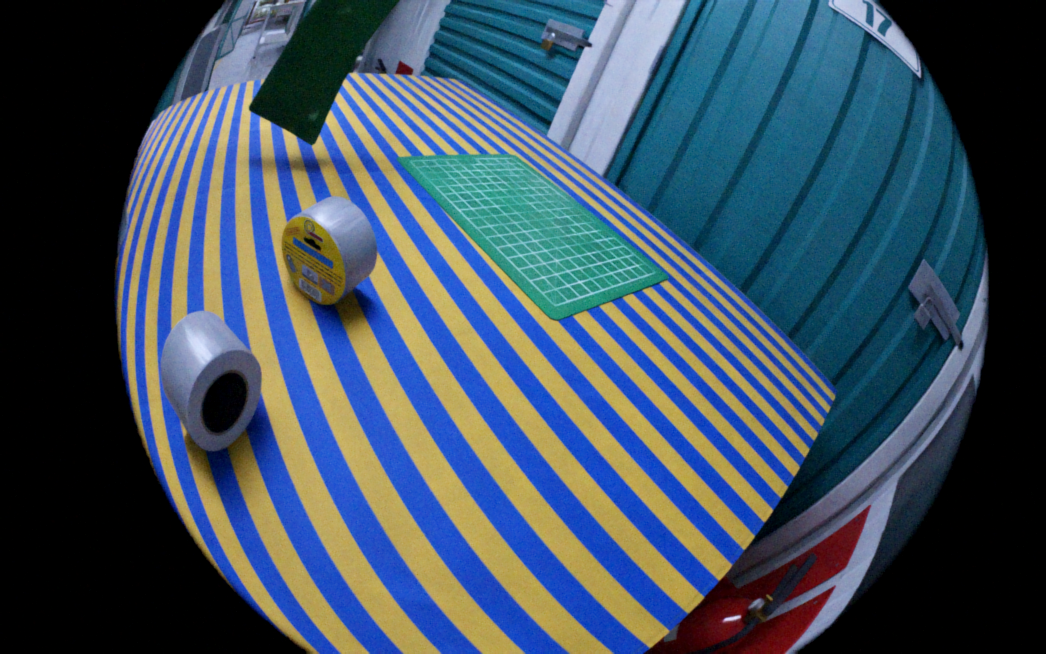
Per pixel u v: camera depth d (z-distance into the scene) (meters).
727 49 0.831
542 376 0.462
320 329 0.389
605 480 0.381
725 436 0.484
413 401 0.374
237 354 0.232
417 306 0.472
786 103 0.771
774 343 0.723
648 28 0.996
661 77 0.979
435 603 0.229
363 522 0.262
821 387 0.669
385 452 0.321
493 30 1.448
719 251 0.979
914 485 0.443
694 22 0.874
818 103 0.700
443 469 0.332
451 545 0.278
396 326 0.437
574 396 0.455
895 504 0.479
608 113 1.159
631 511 0.359
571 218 0.786
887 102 0.553
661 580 0.302
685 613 0.272
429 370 0.410
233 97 0.753
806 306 0.819
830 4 0.555
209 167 0.501
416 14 1.920
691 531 0.356
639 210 0.961
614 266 0.704
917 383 0.594
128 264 0.264
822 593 0.439
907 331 0.620
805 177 0.772
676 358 0.575
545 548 0.303
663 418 0.474
